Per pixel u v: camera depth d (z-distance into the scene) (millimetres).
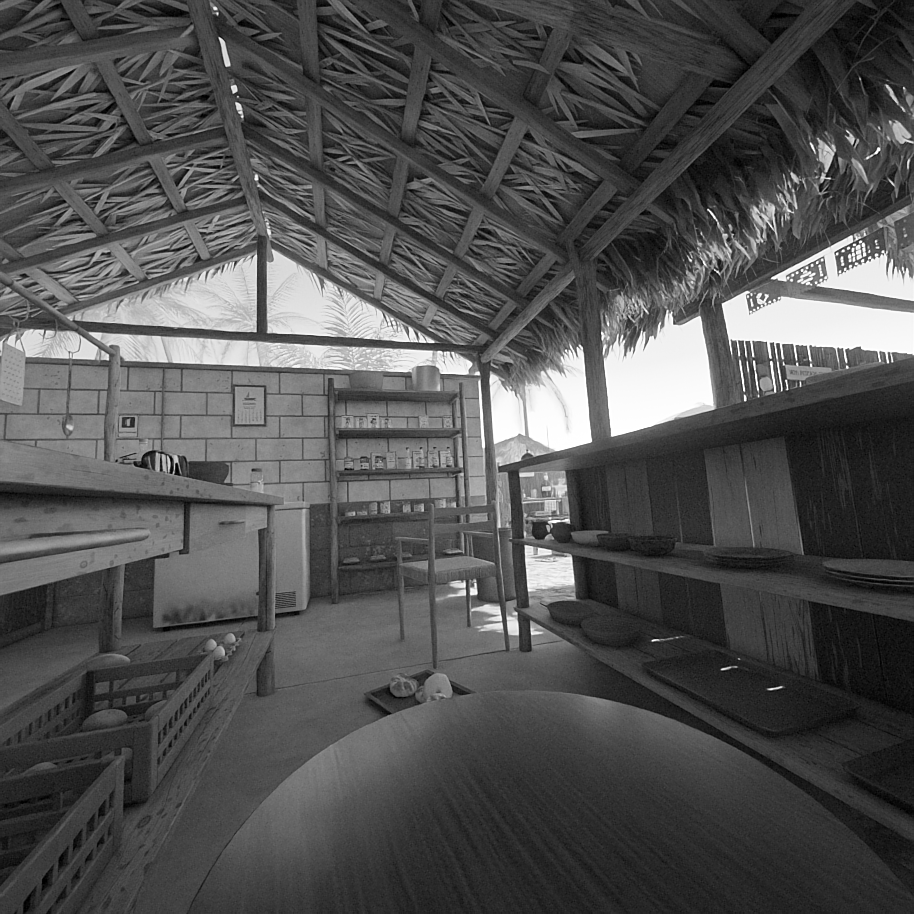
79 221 3174
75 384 3387
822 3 1324
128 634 2835
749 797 216
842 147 1608
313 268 4422
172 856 957
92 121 2644
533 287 3431
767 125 1834
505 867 183
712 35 1678
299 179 3456
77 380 3394
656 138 2023
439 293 3979
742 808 209
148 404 3519
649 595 1827
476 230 3053
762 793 218
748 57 1575
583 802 219
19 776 623
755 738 928
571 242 2662
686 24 1684
